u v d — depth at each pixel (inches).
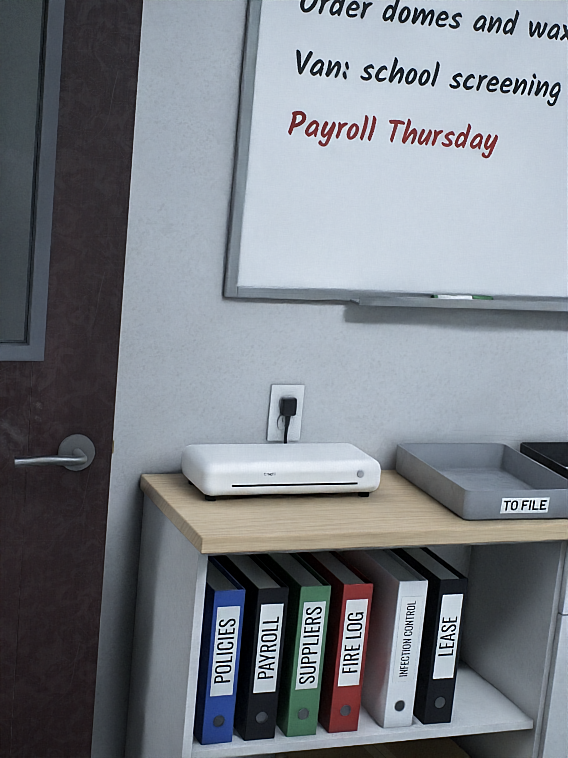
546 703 112.87
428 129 113.17
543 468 114.99
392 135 112.17
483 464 120.87
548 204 118.56
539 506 108.44
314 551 102.76
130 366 109.15
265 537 99.32
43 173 95.56
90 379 100.02
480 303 116.11
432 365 118.50
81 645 104.23
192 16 104.90
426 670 110.66
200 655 104.61
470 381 120.14
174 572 104.42
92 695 105.43
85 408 100.36
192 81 105.97
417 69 111.71
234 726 107.54
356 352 115.74
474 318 118.94
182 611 102.65
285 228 110.71
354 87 110.17
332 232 112.19
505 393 121.63
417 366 118.02
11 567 101.00
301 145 109.67
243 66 106.86
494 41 113.53
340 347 115.13
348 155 111.24
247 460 106.42
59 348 98.73
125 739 116.02
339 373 115.61
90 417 100.63
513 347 120.91
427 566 112.39
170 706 105.05
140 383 109.74
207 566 107.83
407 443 118.20
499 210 117.04
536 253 119.18
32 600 102.11
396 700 109.64
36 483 100.29
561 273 120.47
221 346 111.45
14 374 98.00
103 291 98.95
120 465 110.64
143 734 111.25
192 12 104.84
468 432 121.17
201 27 105.32
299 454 109.42
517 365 121.44
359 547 102.21
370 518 105.29
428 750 120.31
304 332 113.71
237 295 110.33
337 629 106.77
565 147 117.94
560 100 116.81
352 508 107.30
